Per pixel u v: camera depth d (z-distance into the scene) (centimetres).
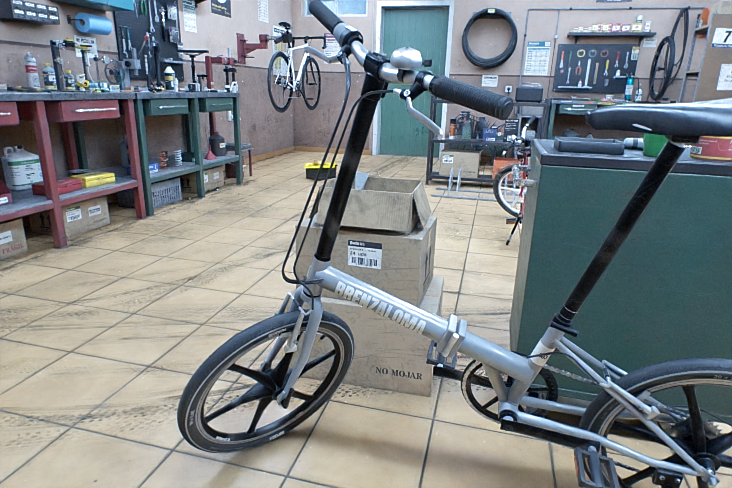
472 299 238.0
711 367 95.0
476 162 507.0
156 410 151.0
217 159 455.8
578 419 152.3
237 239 320.4
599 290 130.0
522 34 648.1
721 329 125.0
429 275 172.1
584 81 643.6
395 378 161.9
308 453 135.0
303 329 118.2
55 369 170.9
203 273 261.2
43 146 274.7
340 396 160.3
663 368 98.3
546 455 136.8
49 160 278.8
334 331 125.3
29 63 313.2
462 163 511.5
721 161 117.1
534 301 135.4
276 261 282.1
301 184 507.8
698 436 102.0
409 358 158.6
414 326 107.6
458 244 322.9
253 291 240.2
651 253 124.1
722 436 102.6
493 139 506.4
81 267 264.9
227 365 110.1
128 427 143.2
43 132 273.4
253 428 132.1
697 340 127.3
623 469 132.4
